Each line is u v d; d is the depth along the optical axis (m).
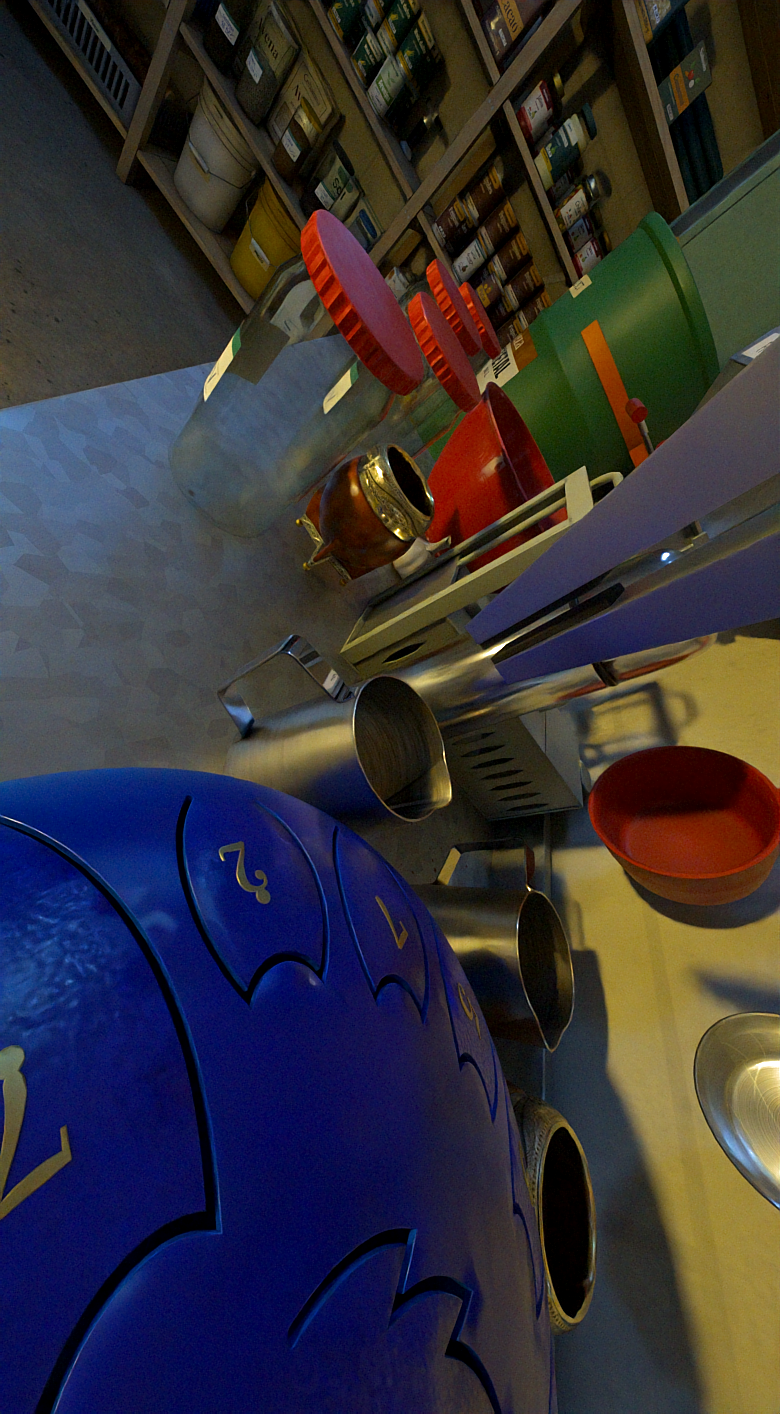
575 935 0.377
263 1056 0.082
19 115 1.403
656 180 1.430
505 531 0.354
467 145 1.369
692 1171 0.250
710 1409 0.200
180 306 1.707
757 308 0.930
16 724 0.193
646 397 0.727
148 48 1.657
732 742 0.406
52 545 0.228
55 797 0.104
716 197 1.031
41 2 1.454
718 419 0.053
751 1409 0.194
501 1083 0.145
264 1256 0.066
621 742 0.485
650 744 0.460
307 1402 0.062
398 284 1.672
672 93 1.233
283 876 0.114
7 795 0.102
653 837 0.343
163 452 0.304
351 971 0.107
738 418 0.051
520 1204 0.120
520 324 1.735
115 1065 0.069
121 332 1.438
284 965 0.096
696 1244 0.232
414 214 1.504
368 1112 0.089
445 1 1.426
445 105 1.566
